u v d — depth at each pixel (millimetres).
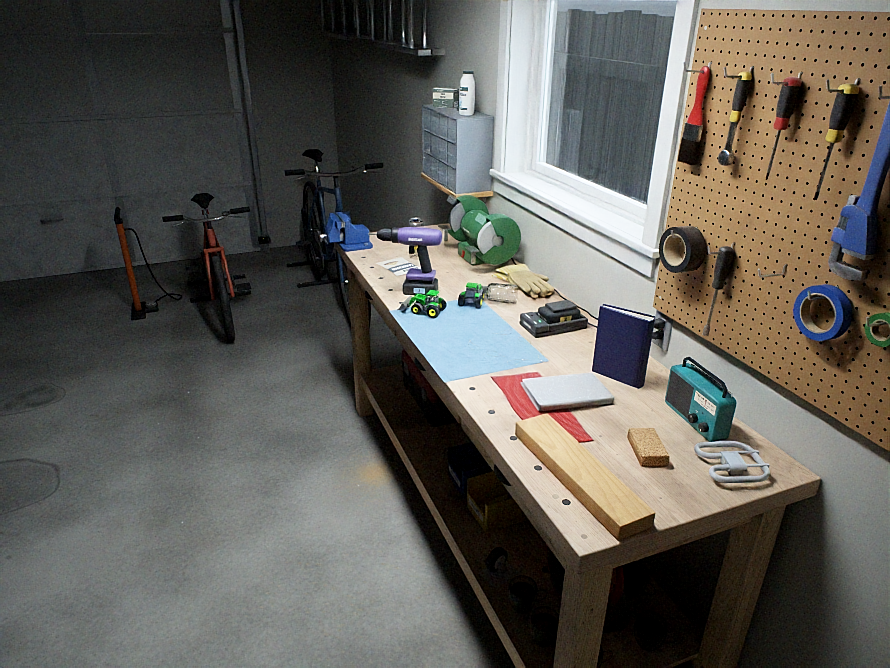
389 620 2167
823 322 1352
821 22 1249
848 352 1310
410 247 2262
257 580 2313
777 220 1416
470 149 2634
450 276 2479
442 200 3300
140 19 4373
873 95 1180
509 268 2459
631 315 1707
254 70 4805
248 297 4504
